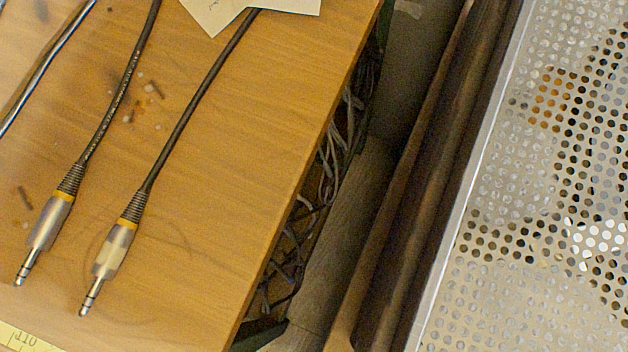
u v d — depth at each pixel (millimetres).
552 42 228
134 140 405
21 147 406
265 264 403
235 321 376
